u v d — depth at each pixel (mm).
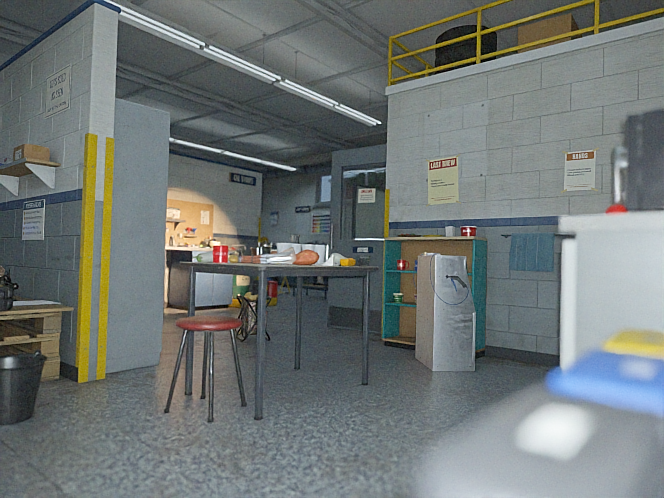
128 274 3128
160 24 4892
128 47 6583
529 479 268
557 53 3672
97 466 1692
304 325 5483
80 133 2894
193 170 7258
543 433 341
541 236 3632
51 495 1481
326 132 10666
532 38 4143
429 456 301
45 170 3074
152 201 3259
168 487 1553
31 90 3465
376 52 5943
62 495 1483
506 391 2854
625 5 5186
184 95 7815
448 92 4270
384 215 4657
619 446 321
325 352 3908
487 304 3971
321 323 5698
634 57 3358
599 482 266
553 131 3686
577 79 3590
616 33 3417
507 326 3858
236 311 6725
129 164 3129
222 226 7691
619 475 279
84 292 2796
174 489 1541
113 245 3049
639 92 3331
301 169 12802
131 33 6164
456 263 3373
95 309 2851
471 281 4050
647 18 5442
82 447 1854
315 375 3118
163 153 3321
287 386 2829
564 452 308
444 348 3351
